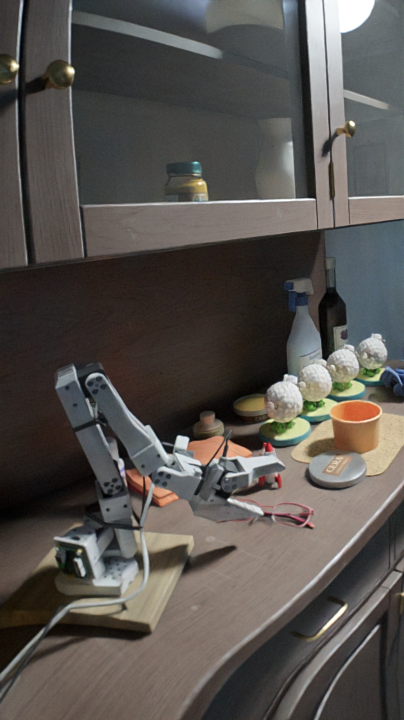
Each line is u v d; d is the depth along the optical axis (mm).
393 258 1883
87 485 778
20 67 396
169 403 959
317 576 556
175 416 972
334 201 814
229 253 1092
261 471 619
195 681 393
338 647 639
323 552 601
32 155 407
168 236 530
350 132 800
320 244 1402
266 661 533
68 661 423
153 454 540
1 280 695
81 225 449
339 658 643
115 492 523
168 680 396
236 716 488
